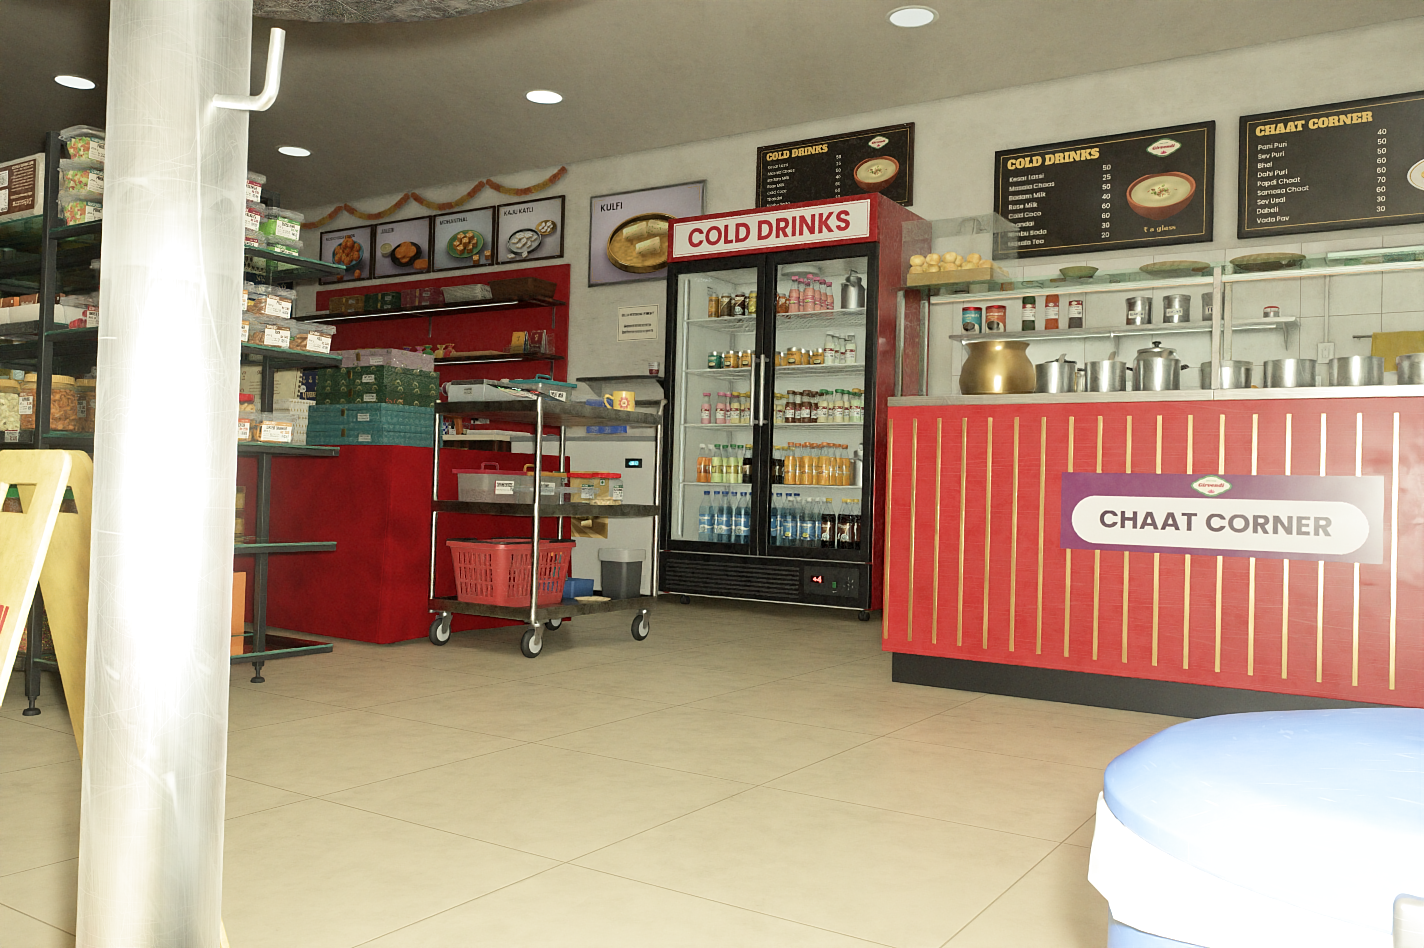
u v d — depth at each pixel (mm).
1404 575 2840
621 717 2933
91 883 631
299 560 4361
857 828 2012
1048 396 3333
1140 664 3174
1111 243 5308
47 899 1571
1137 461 3194
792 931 1530
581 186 7093
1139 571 3182
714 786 2272
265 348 2948
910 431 3566
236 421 678
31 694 2761
